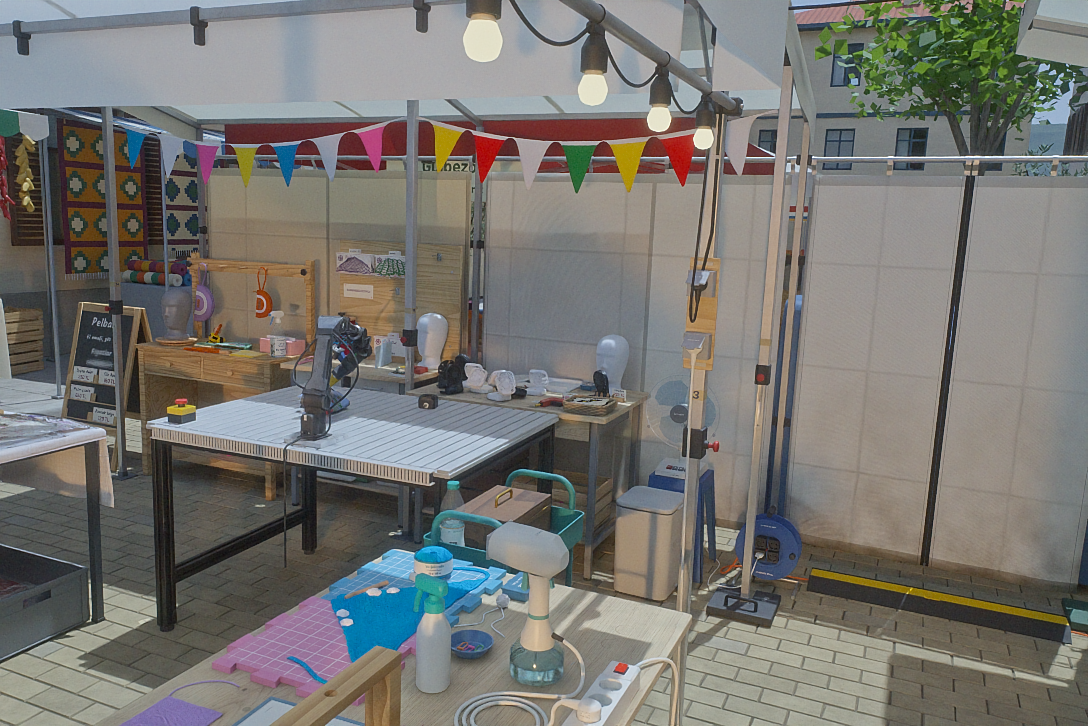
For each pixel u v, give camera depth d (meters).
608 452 4.456
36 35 2.670
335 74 2.237
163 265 7.732
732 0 1.342
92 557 3.224
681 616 1.809
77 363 5.331
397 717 0.872
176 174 9.073
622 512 3.610
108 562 3.819
